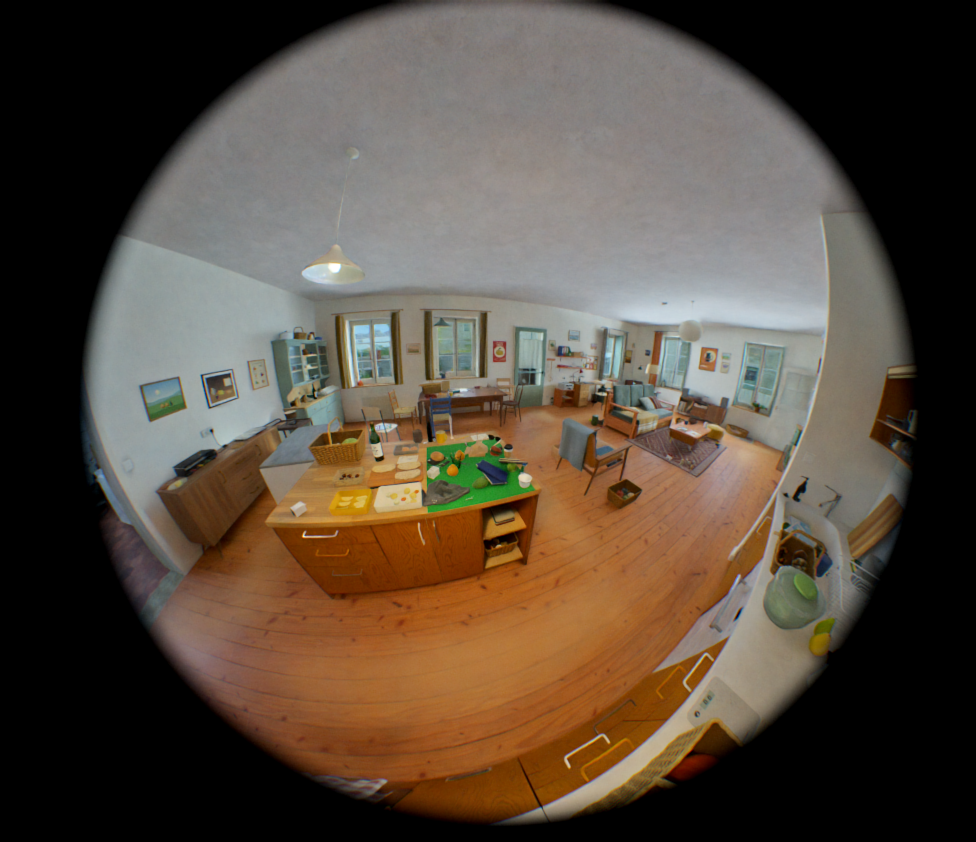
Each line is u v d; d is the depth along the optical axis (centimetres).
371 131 43.2
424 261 233.7
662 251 152.5
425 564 100.1
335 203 89.9
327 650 51.5
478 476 119.1
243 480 117.1
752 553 56.8
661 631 66.6
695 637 42.4
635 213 108.7
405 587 101.4
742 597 34.3
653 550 131.0
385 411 436.2
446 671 59.3
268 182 43.2
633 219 117.1
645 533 151.2
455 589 113.2
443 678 55.2
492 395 396.2
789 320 160.1
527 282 333.1
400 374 424.4
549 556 142.4
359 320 386.5
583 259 217.0
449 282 332.8
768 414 273.4
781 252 61.9
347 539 77.9
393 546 88.6
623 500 181.3
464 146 65.6
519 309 490.0
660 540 139.2
